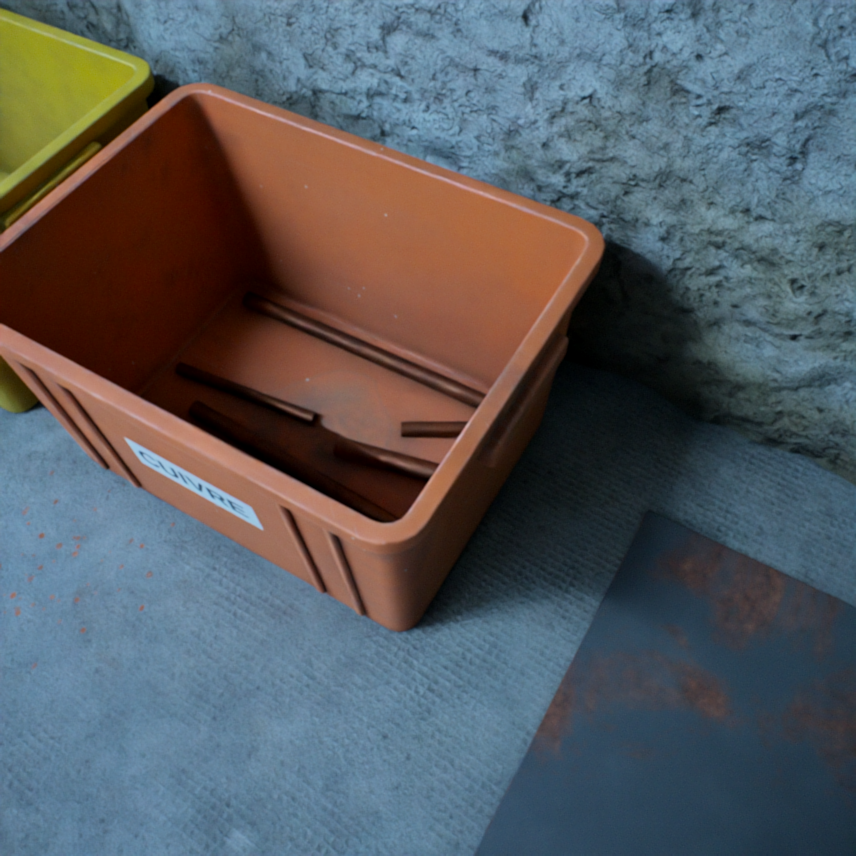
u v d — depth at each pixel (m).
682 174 0.587
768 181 0.559
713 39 0.507
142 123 0.688
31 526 0.732
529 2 0.554
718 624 0.663
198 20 0.734
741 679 0.639
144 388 0.806
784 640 0.654
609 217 0.656
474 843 0.585
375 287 0.782
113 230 0.698
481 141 0.671
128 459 0.682
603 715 0.627
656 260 0.663
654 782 0.600
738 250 0.614
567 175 0.646
